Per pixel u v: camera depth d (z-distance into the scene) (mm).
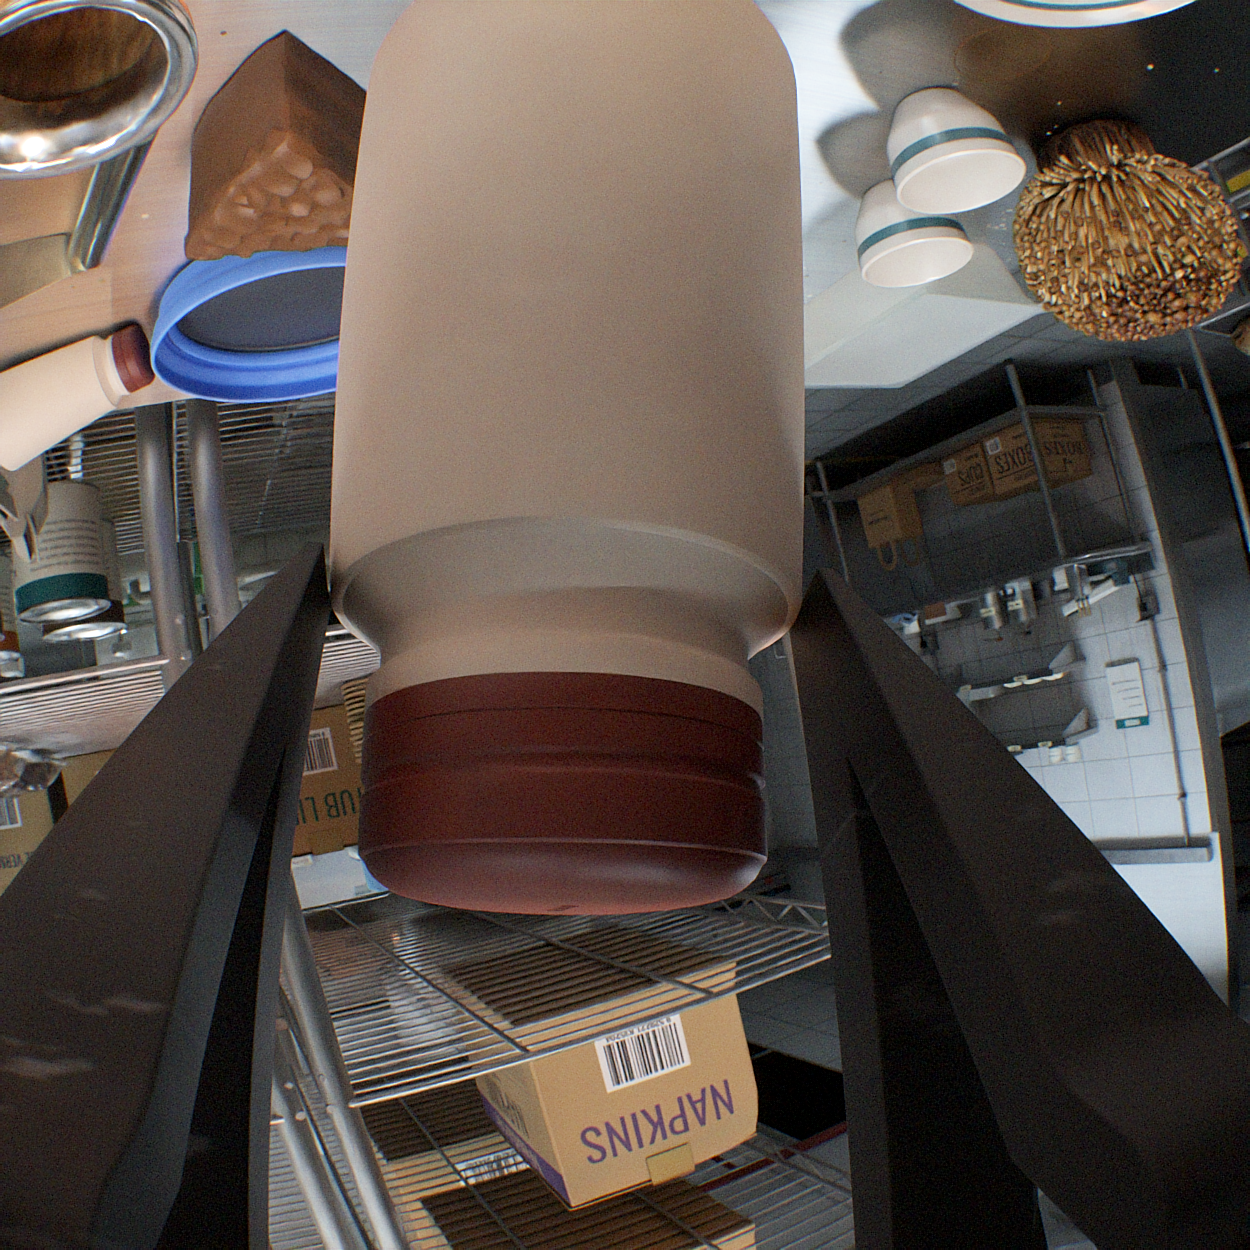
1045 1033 62
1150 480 3930
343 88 334
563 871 76
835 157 499
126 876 60
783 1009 6207
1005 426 3970
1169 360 4135
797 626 104
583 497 79
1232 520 4211
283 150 292
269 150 293
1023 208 491
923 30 373
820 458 5047
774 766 7099
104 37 212
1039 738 4596
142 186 368
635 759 79
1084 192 462
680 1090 863
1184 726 3950
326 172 316
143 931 58
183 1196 70
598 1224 971
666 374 84
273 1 277
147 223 400
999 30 372
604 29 93
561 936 1285
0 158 196
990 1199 83
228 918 68
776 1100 4574
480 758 78
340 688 1136
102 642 3271
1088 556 3756
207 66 301
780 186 102
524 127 89
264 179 306
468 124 91
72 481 1227
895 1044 86
